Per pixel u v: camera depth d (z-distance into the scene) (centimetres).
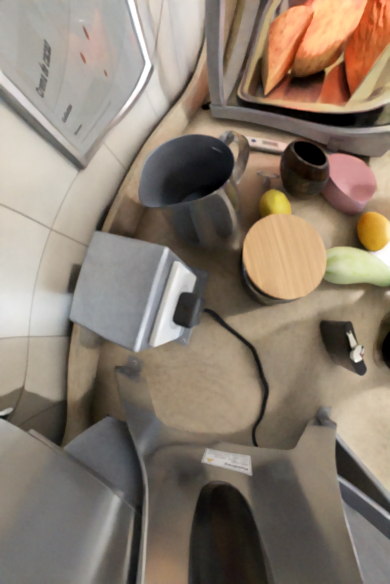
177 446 16.4
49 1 15.3
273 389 31.0
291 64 31.7
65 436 27.6
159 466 12.3
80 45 16.9
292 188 30.9
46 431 25.6
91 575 8.9
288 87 32.3
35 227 19.2
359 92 29.3
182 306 22.1
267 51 29.9
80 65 16.9
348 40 28.2
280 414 29.9
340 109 27.5
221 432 31.1
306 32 28.4
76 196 24.9
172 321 23.1
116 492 11.3
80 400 30.9
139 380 31.4
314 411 28.6
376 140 28.8
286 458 16.0
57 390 27.7
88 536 9.4
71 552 9.1
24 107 13.4
